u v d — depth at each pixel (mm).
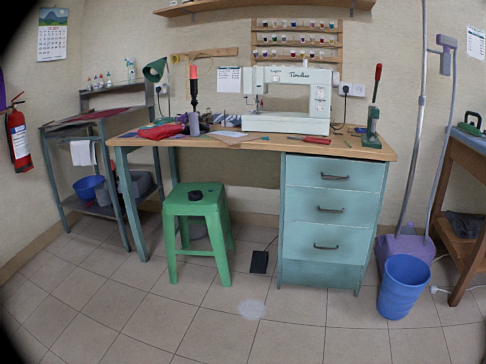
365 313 1137
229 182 1784
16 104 1002
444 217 1483
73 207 1510
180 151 1760
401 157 1491
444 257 1472
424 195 1552
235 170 1740
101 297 1143
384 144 1038
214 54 1434
